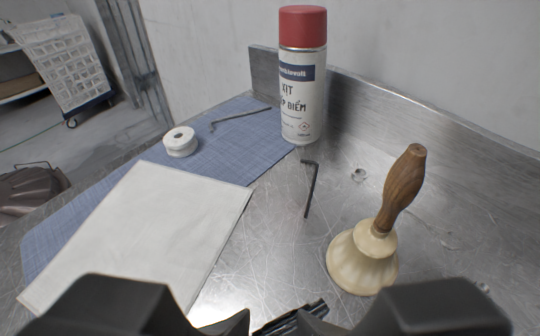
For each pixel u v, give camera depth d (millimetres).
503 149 231
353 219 295
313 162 363
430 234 269
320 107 356
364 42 385
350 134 413
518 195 239
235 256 270
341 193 324
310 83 318
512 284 212
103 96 2317
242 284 246
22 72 3102
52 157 1953
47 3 2927
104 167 392
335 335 69
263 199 325
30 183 638
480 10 239
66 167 1825
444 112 277
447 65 302
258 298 235
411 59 341
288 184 341
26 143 2195
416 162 141
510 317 192
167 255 270
